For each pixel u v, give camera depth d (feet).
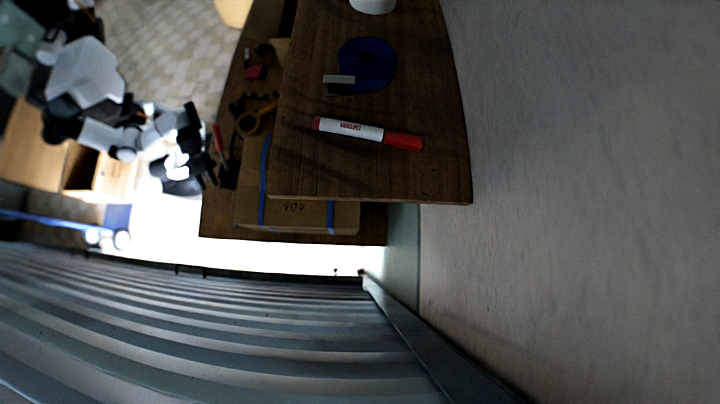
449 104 1.051
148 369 0.595
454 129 1.030
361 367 0.855
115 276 2.051
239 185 2.265
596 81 0.364
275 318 1.461
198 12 6.725
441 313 1.254
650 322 0.246
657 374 0.210
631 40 0.258
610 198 0.362
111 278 1.894
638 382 0.238
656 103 0.241
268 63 3.354
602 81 0.348
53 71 1.560
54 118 1.477
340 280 3.113
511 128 0.713
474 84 0.937
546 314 0.525
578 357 0.391
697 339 0.166
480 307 0.873
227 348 0.896
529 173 0.635
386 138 0.957
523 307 0.625
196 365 0.696
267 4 2.619
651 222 0.268
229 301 1.833
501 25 0.679
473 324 0.908
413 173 0.990
